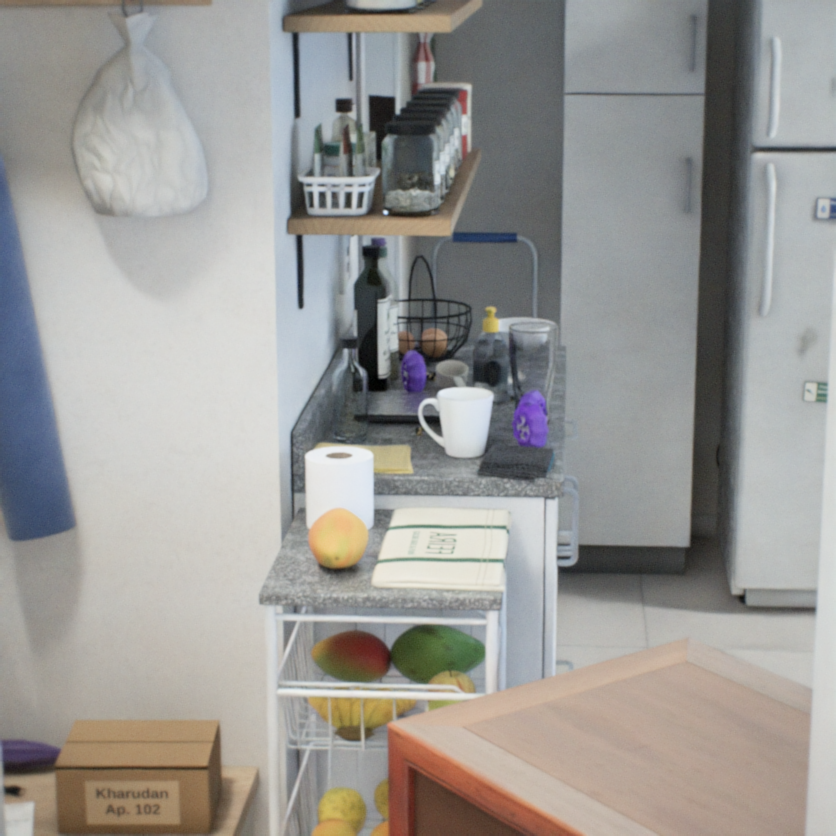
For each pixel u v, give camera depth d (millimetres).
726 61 5267
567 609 5015
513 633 3033
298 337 3058
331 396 3321
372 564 2700
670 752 2287
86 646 2968
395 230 2889
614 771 2236
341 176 2924
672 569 5276
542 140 5358
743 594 5014
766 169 4650
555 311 5474
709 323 5449
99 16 2729
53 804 2865
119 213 2727
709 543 5549
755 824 2103
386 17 2812
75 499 2911
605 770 2239
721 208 5367
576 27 4871
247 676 2961
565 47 4886
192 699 2977
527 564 3003
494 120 5354
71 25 2735
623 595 5119
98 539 2924
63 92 2760
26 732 3012
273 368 2837
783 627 4882
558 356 3812
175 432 2873
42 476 2841
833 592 1331
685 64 4873
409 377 3469
